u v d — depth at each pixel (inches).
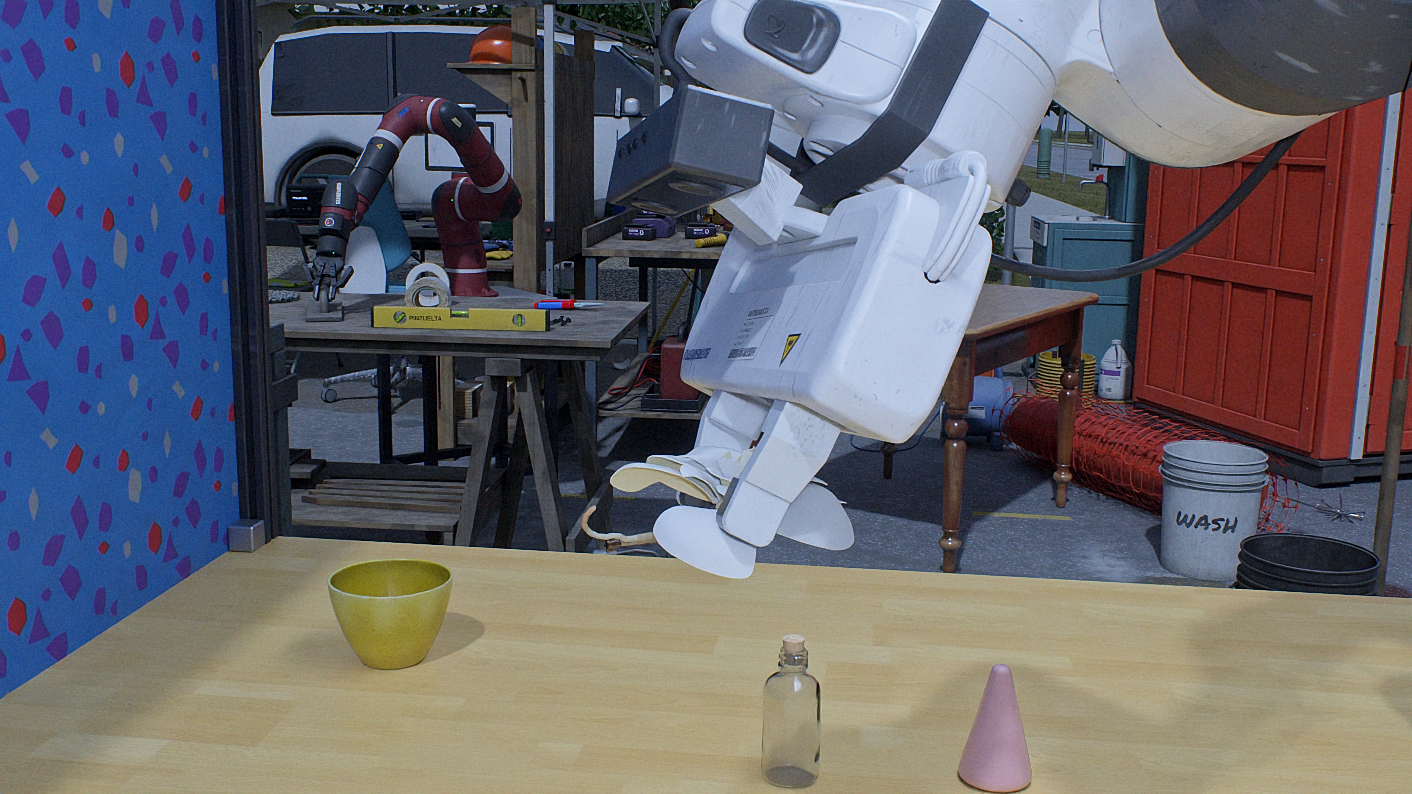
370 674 44.16
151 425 49.95
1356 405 204.81
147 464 49.78
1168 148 20.36
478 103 411.19
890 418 16.07
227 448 55.95
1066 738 40.42
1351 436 206.01
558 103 219.77
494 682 43.72
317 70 414.34
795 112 20.00
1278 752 39.72
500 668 44.84
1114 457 191.55
